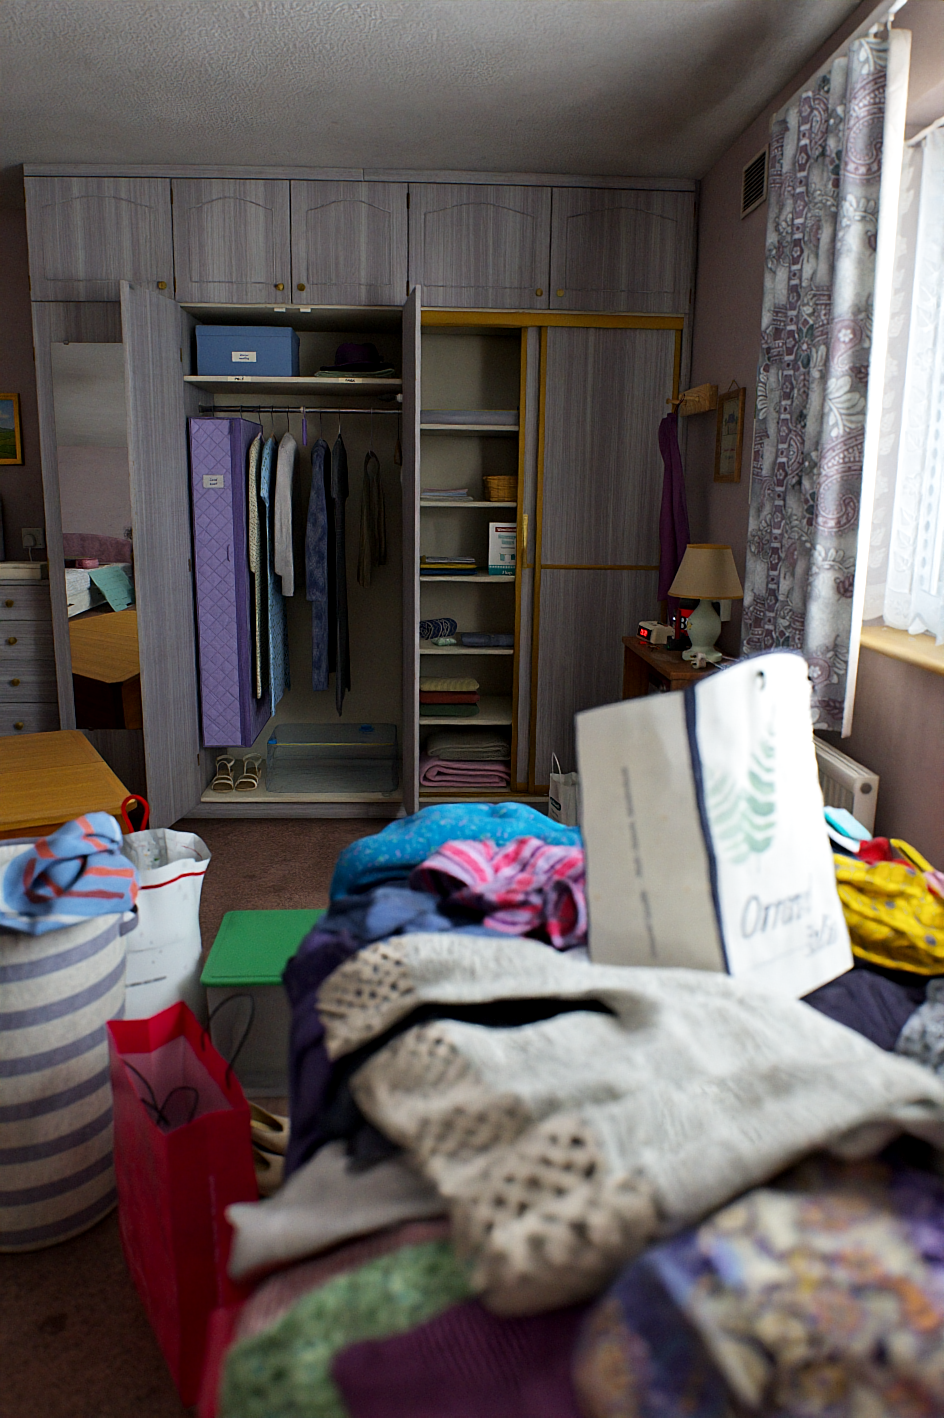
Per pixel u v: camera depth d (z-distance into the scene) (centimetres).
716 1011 93.8
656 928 113.8
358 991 113.2
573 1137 69.6
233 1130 139.3
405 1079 86.3
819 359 210.8
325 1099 105.2
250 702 395.1
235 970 212.8
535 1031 90.5
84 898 155.7
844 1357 54.0
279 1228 77.6
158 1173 136.5
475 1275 63.5
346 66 261.6
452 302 357.5
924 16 192.3
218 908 315.3
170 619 358.5
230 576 379.9
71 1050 166.5
